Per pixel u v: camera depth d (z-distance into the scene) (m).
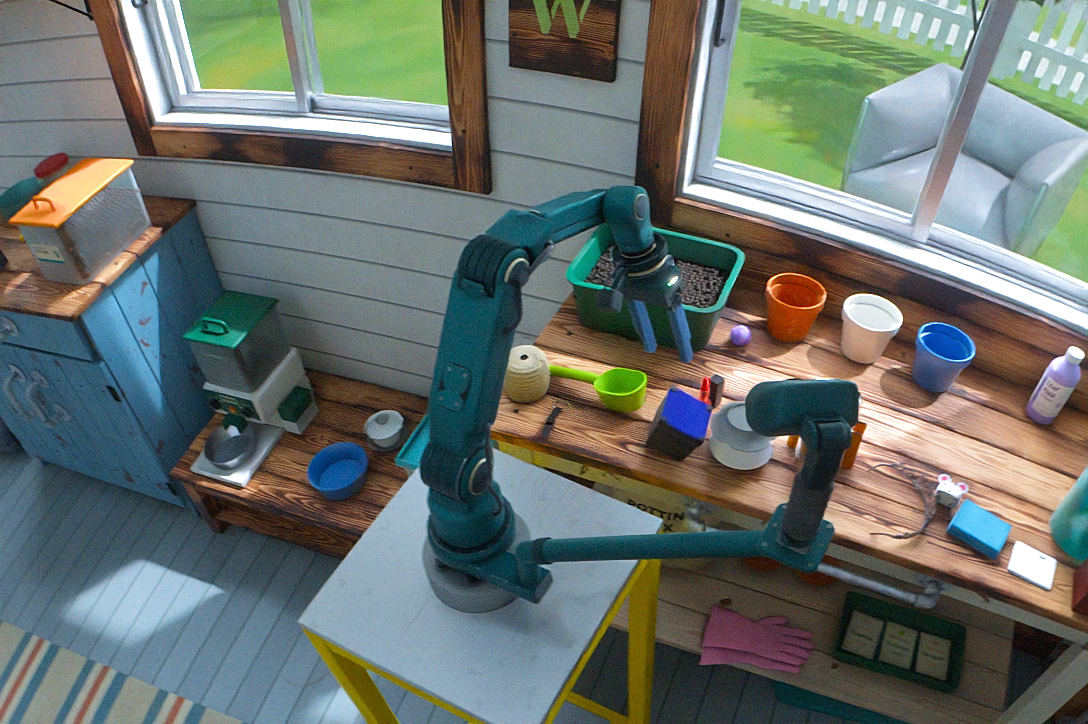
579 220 0.759
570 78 1.079
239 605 1.789
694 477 1.170
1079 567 1.225
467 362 0.725
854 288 1.341
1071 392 1.328
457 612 0.968
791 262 1.321
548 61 1.039
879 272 1.306
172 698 1.640
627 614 1.736
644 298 0.904
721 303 1.200
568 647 0.981
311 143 1.205
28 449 1.693
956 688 1.831
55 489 1.785
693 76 1.053
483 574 0.909
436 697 0.927
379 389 1.847
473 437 0.780
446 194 1.320
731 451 1.145
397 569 0.975
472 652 0.950
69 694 1.564
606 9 0.949
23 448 1.810
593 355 1.243
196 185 1.319
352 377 1.852
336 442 1.750
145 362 1.439
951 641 1.879
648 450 1.175
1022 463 1.335
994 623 1.936
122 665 1.640
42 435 1.606
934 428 1.325
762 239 1.296
